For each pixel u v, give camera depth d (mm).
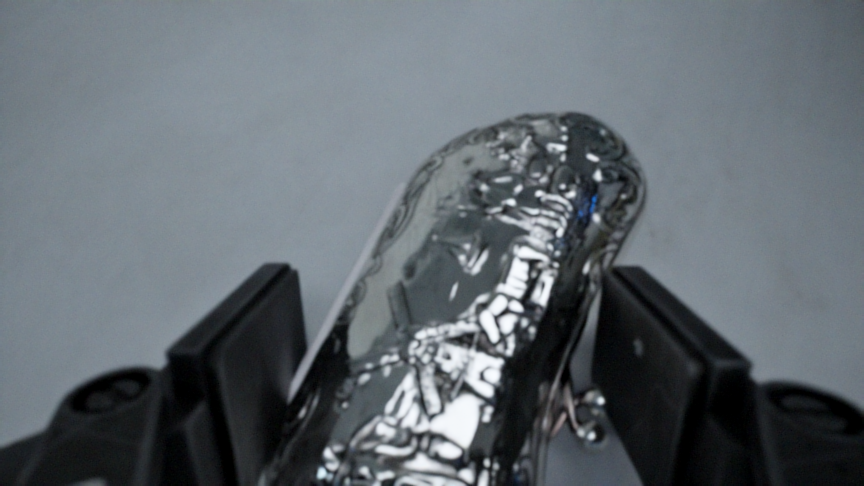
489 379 85
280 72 168
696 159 137
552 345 92
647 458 75
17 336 124
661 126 144
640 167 113
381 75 163
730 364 59
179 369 65
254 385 78
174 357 64
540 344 91
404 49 169
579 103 151
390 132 150
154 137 156
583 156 108
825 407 55
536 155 107
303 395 89
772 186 131
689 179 134
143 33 184
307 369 95
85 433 51
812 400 56
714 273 119
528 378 88
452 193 106
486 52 165
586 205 103
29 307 128
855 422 53
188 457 62
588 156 109
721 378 60
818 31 160
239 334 72
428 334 88
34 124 163
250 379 76
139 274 131
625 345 84
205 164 149
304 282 126
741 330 112
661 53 159
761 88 149
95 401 58
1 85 175
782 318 113
